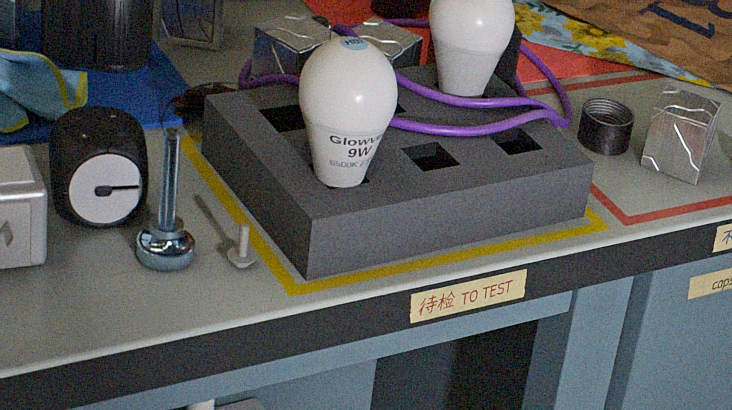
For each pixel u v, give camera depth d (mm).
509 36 1004
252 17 1152
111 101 997
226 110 945
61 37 1014
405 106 1000
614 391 1135
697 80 1226
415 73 1043
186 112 986
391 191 907
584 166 986
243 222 918
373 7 1199
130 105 997
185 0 1073
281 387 978
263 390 970
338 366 956
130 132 876
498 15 987
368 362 1014
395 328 911
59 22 1009
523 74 1167
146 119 987
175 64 1065
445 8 985
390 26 1081
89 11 1005
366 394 1028
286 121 973
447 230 935
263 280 873
